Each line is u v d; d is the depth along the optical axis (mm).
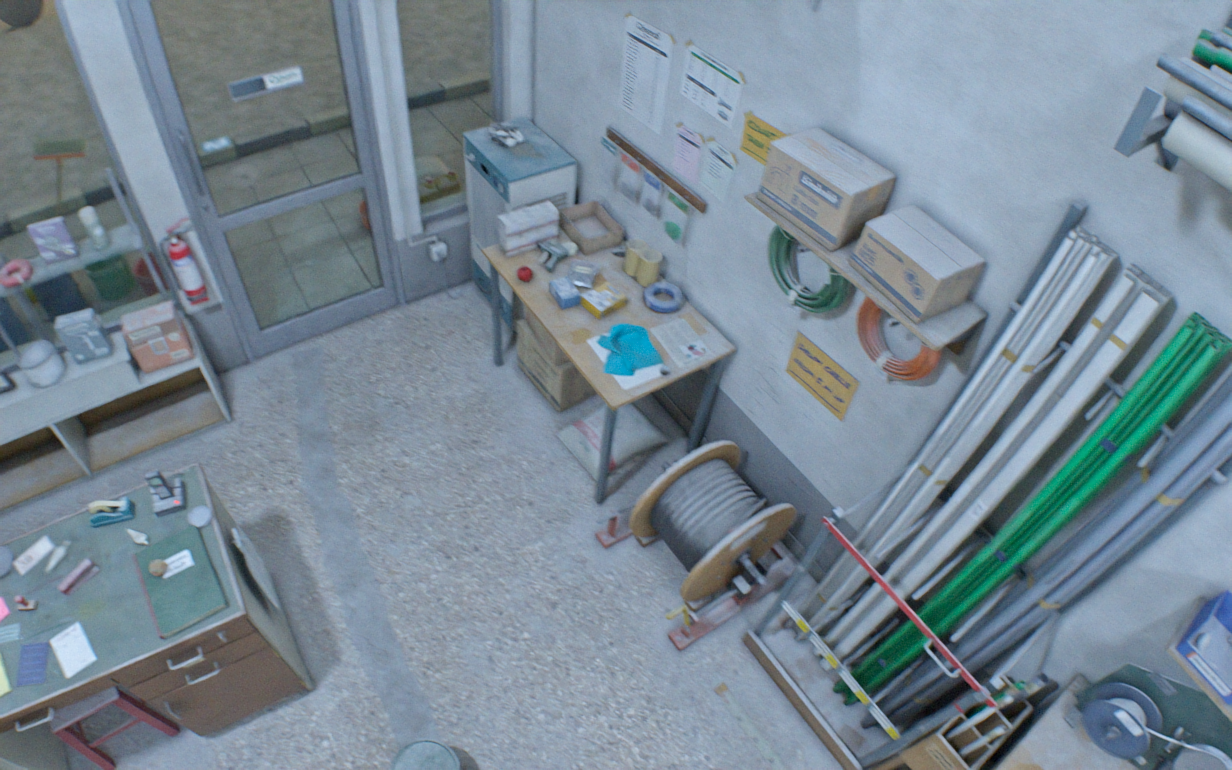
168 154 2758
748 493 2731
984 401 1730
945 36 1591
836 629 2522
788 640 2734
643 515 2826
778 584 2935
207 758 2325
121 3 2274
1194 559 1422
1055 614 1815
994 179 1628
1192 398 1339
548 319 2927
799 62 2038
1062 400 1514
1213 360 1207
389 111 3217
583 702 2576
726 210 2615
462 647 2712
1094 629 1753
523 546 3041
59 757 2132
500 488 3244
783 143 1958
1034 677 1843
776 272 2342
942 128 1705
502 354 3836
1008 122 1536
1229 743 1301
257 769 2319
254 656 2124
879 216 1971
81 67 2412
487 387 3668
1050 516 1632
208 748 2351
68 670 1731
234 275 3337
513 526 3108
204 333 3432
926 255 1689
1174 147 922
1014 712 1965
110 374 2855
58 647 1774
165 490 2099
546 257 3176
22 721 1684
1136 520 1417
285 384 3626
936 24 1598
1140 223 1334
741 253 2632
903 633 2173
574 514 3163
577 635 2767
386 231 3670
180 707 2091
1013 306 1649
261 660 2164
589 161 3359
